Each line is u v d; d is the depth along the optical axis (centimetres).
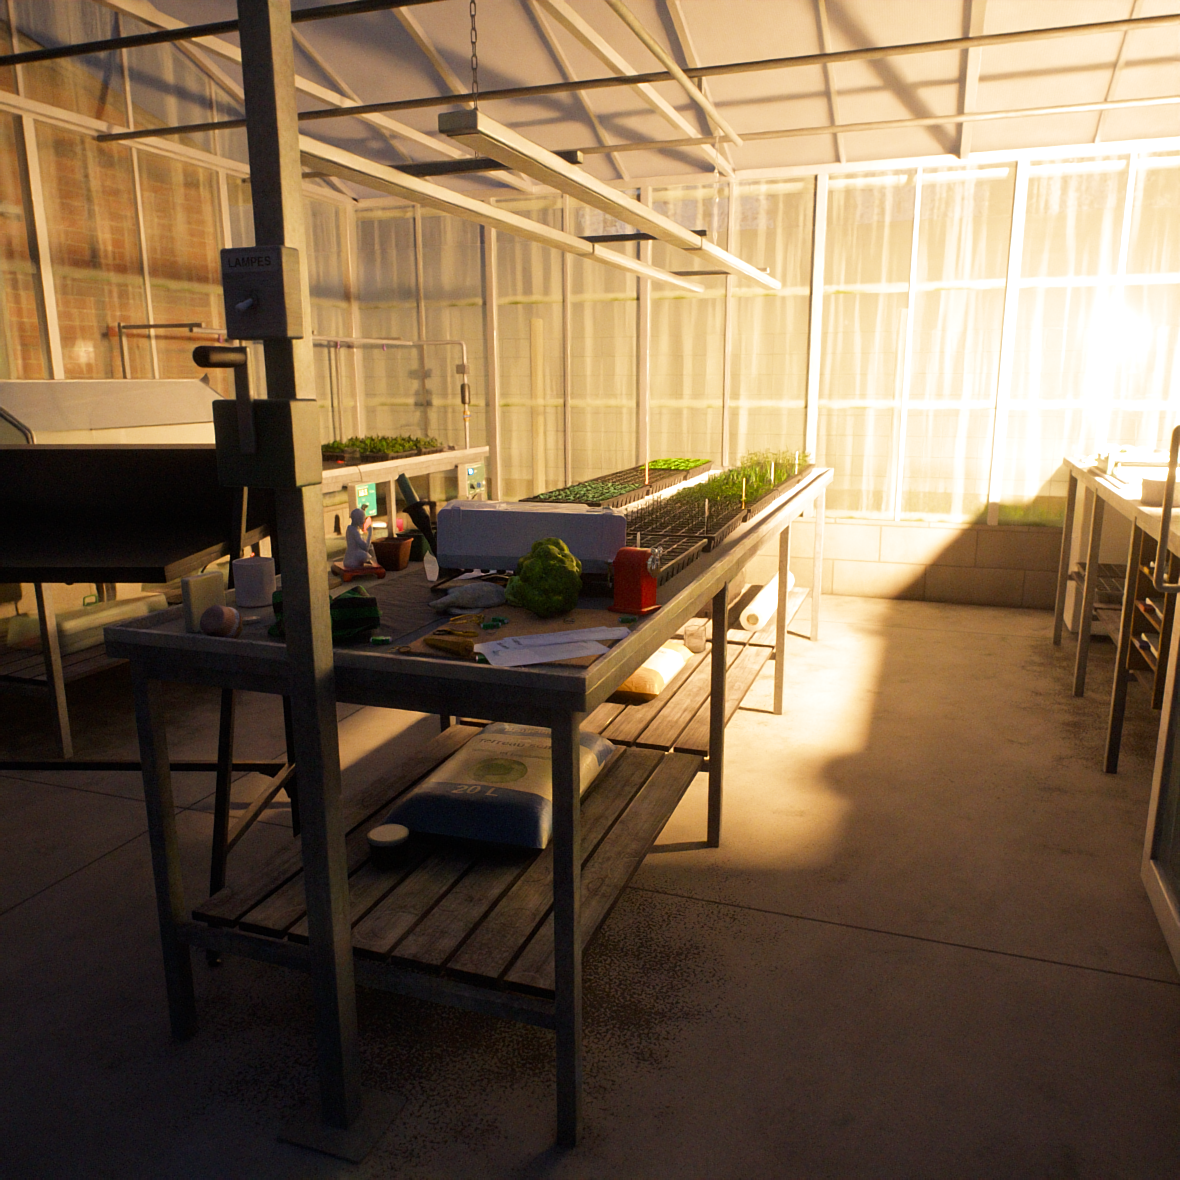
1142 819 277.0
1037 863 252.4
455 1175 154.5
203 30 296.8
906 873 247.6
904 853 258.0
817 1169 155.3
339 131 539.7
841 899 235.5
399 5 275.2
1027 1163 156.3
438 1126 164.7
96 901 236.3
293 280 130.2
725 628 248.9
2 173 517.8
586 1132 163.2
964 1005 195.6
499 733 244.3
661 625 176.7
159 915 181.6
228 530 235.3
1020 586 528.0
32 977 206.3
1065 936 219.5
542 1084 174.3
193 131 414.1
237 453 133.2
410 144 545.4
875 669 420.0
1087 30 299.8
